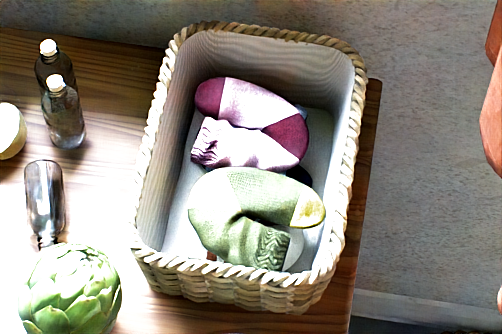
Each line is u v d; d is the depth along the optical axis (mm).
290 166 1139
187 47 1152
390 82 1286
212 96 1151
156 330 1095
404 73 1267
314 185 1167
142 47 1263
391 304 1761
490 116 947
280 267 1072
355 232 1148
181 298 1112
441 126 1343
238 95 1155
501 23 966
